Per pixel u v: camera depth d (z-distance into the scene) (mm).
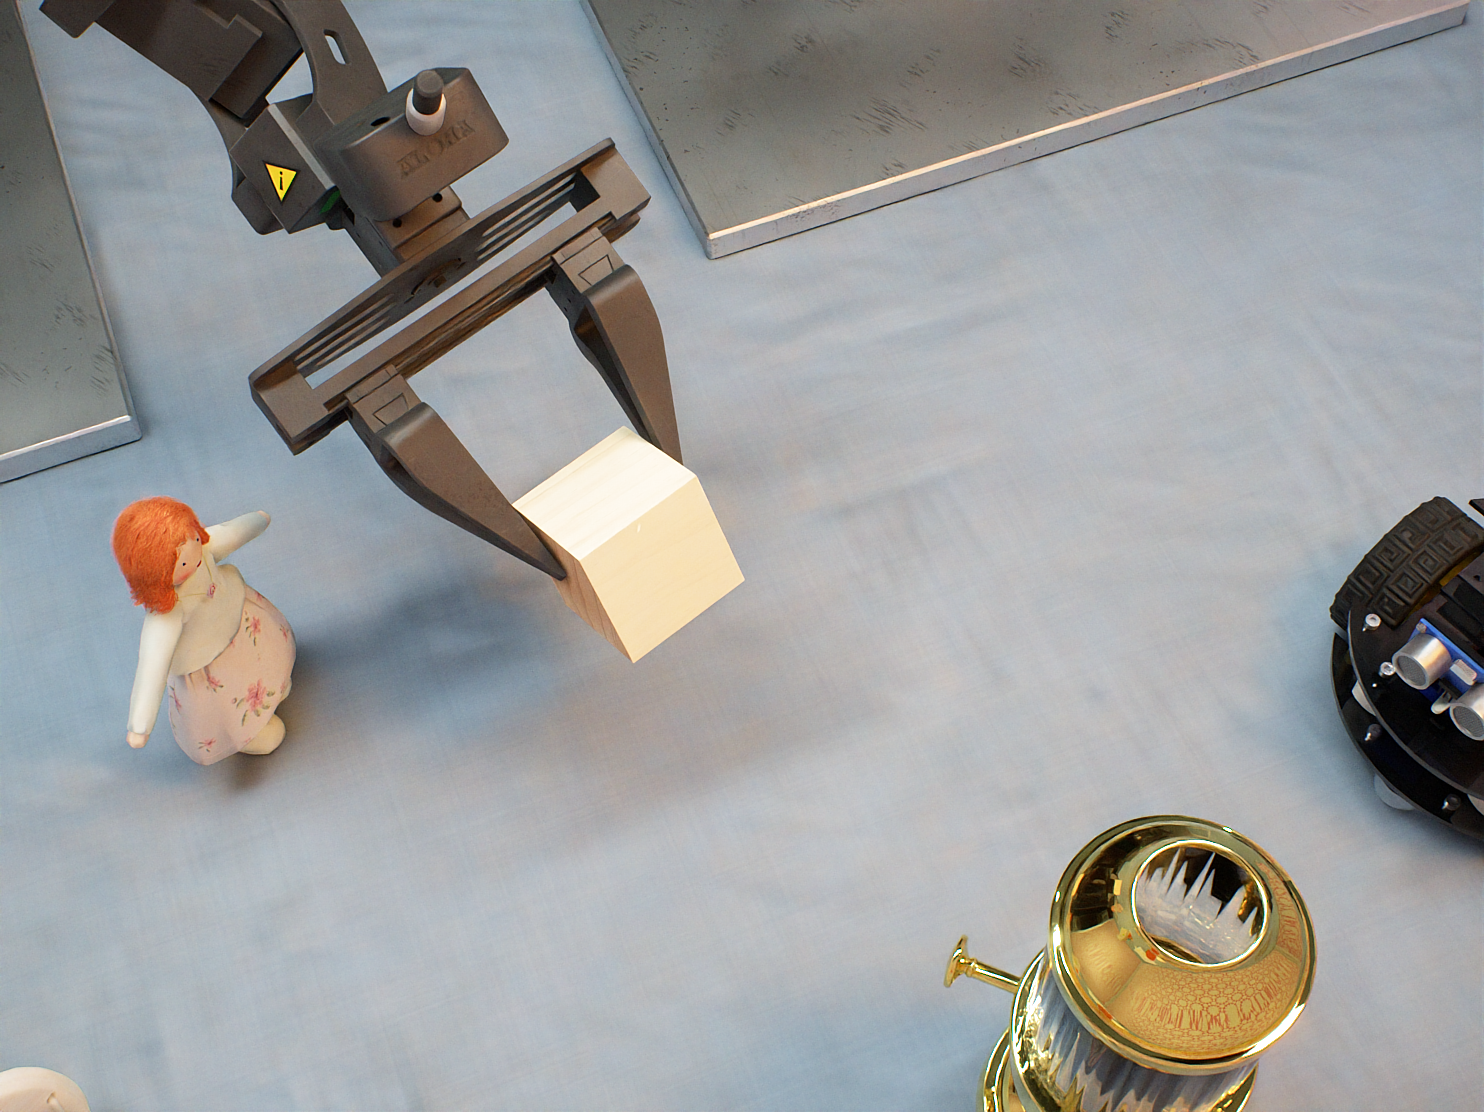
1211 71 934
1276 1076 697
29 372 850
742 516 826
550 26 981
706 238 887
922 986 717
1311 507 824
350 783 763
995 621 797
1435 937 724
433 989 719
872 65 940
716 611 802
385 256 651
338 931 731
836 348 872
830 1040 707
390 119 564
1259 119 941
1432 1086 695
